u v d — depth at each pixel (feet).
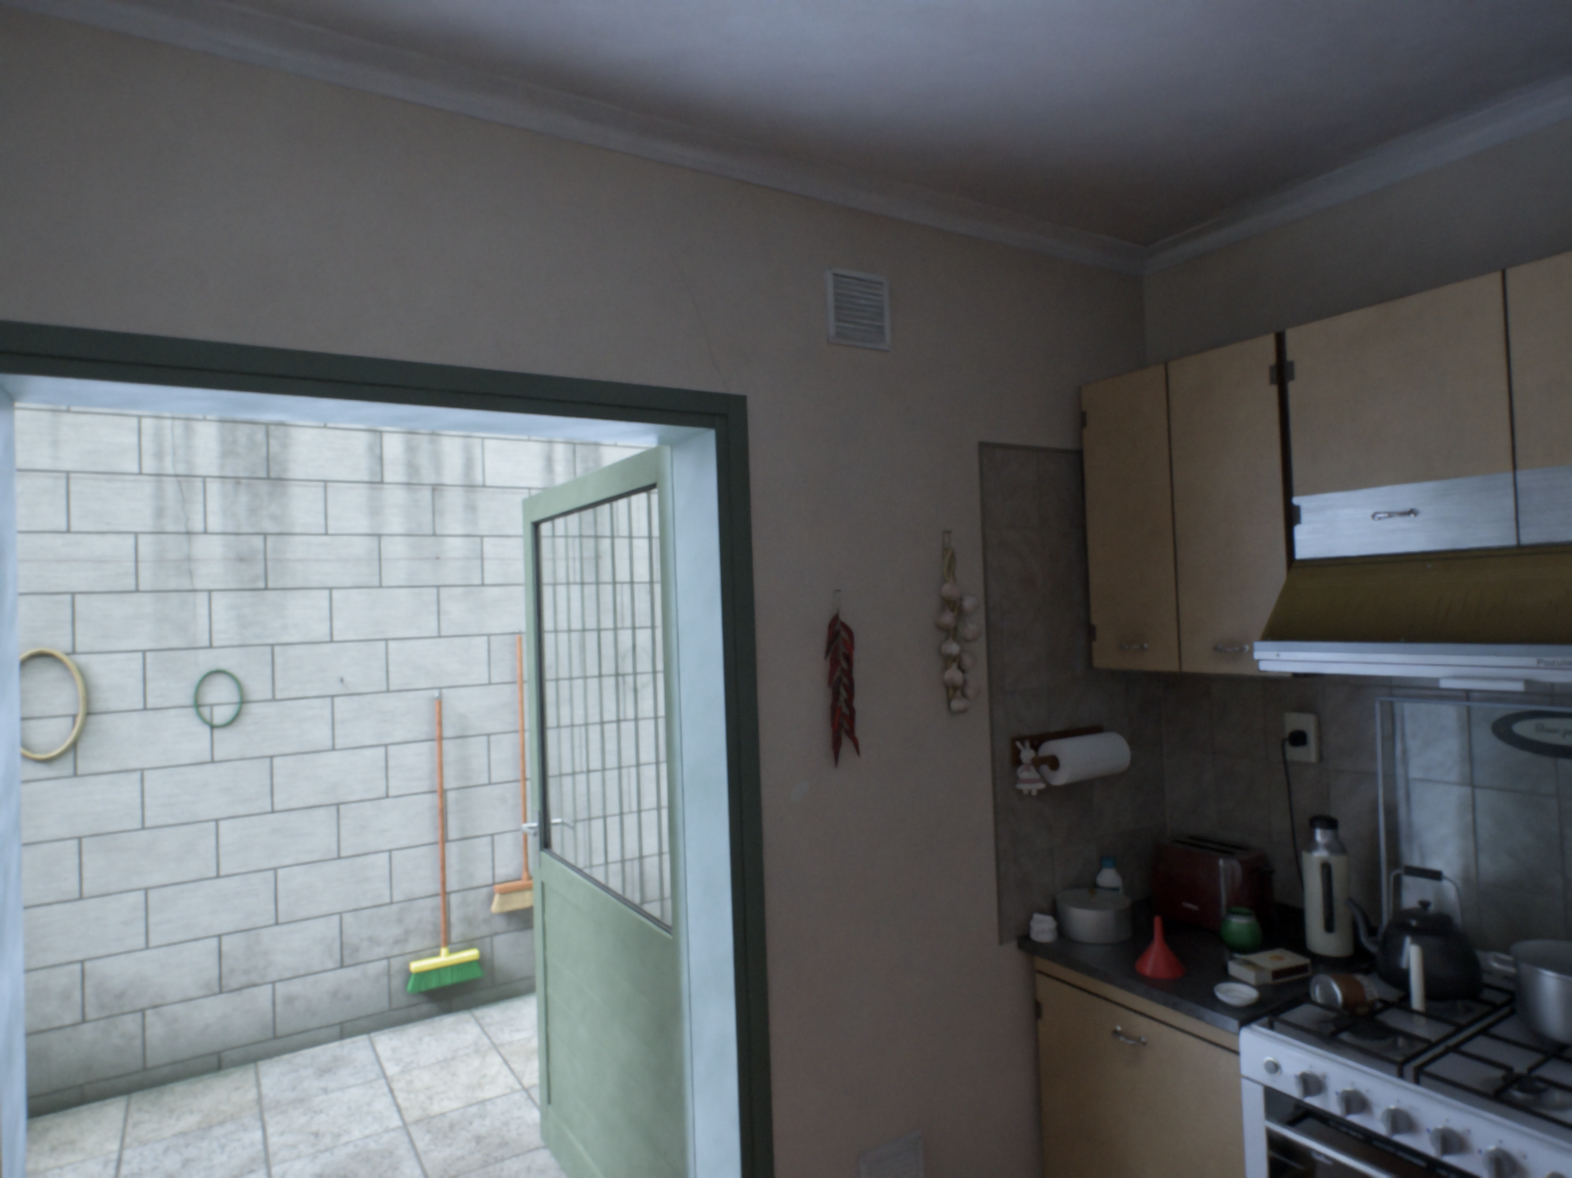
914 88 5.684
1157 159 6.731
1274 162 6.846
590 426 5.986
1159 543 7.298
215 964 11.800
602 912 8.289
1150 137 6.402
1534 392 5.235
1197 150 6.616
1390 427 5.870
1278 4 4.996
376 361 5.118
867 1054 6.693
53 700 11.058
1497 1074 5.184
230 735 11.989
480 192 5.494
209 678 11.891
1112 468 7.661
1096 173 6.919
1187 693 8.366
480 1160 9.641
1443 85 5.871
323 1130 10.314
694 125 6.024
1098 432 7.774
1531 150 6.150
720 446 6.245
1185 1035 6.313
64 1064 10.973
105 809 11.277
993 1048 7.327
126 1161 9.857
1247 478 6.676
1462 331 5.528
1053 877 7.752
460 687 13.520
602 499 8.141
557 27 4.967
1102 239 8.147
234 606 12.071
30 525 11.013
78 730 11.118
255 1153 9.909
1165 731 8.564
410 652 13.172
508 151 5.592
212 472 12.002
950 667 7.188
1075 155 6.624
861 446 6.890
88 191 4.503
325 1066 11.804
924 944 7.008
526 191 5.639
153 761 11.548
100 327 4.506
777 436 6.508
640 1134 7.708
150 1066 11.406
